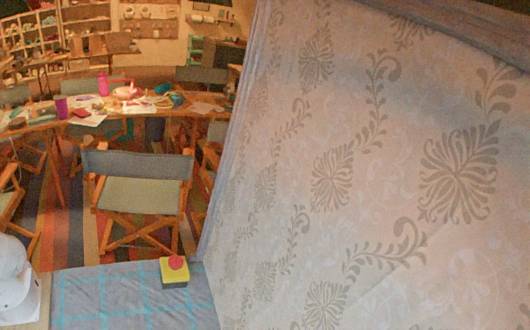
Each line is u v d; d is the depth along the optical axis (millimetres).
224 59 2665
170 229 1987
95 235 1955
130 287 713
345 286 239
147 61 3863
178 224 1978
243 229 466
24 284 609
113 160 1165
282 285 367
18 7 638
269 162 332
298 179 279
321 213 254
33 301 639
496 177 53
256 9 183
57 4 2371
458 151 75
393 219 160
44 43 2976
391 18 59
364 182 180
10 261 395
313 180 253
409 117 103
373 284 199
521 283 54
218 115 1480
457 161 79
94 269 735
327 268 263
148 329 667
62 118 1394
